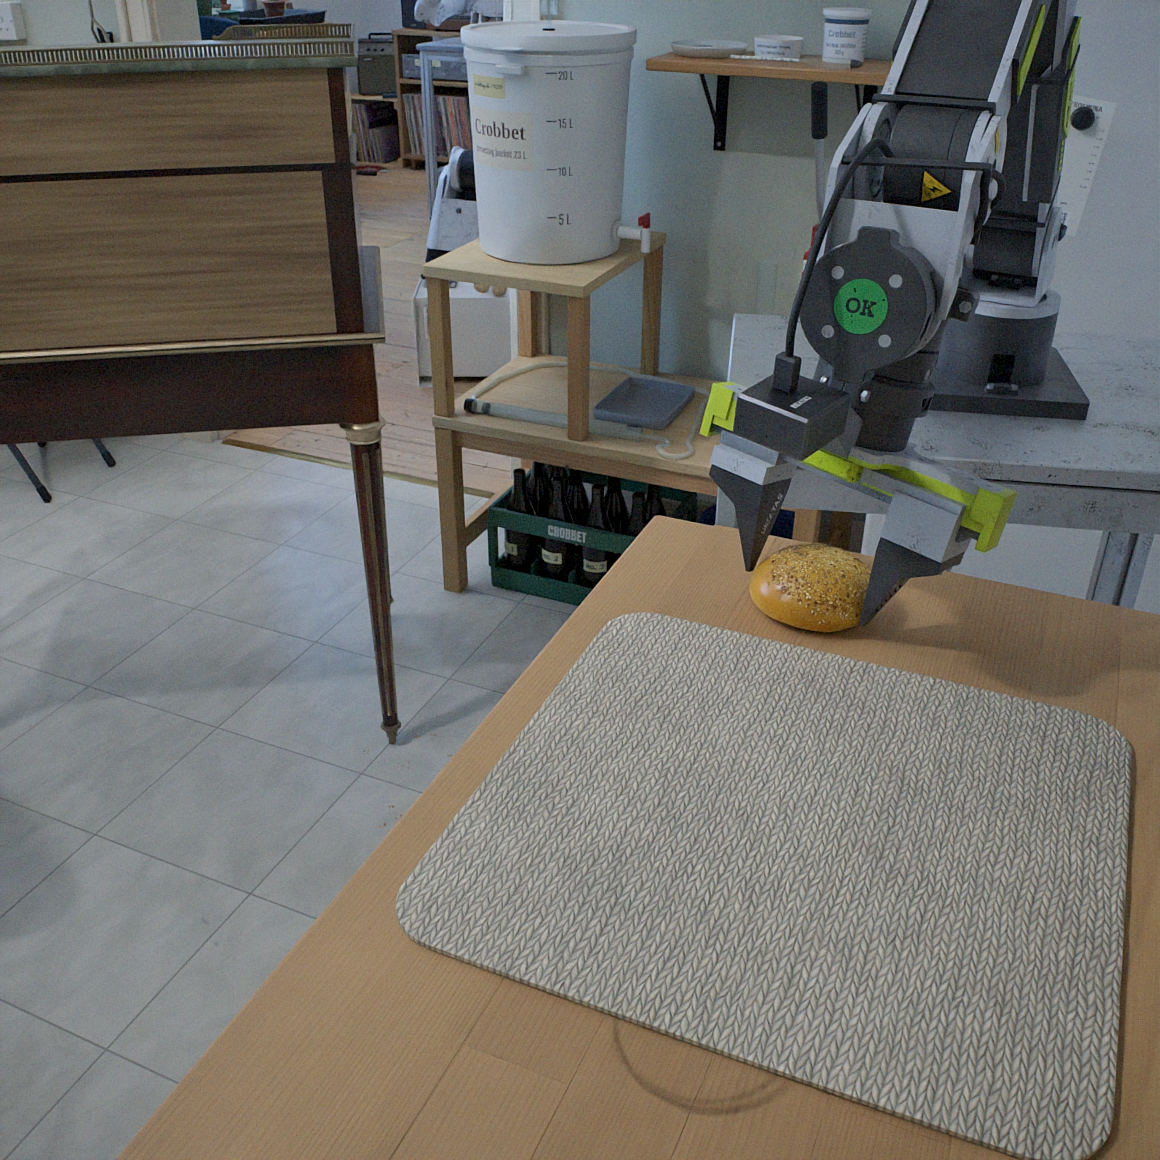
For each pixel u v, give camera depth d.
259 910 1.698
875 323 0.552
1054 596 0.723
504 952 0.472
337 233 1.571
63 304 1.556
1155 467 0.872
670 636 0.676
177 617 2.390
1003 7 0.609
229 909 1.699
